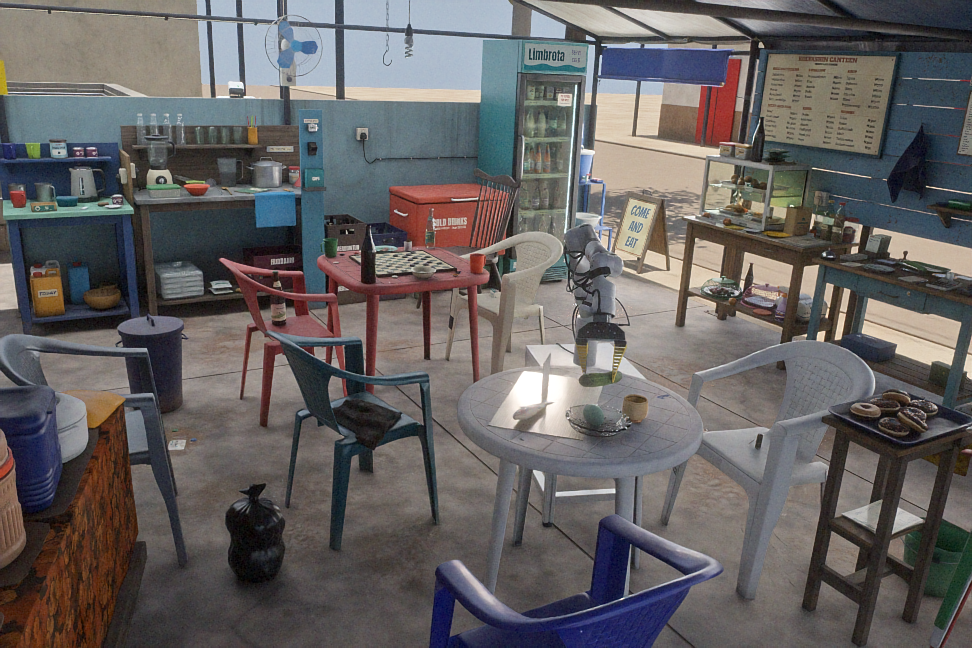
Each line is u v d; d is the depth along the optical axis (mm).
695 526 3353
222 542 3099
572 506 3464
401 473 3675
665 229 7419
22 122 5277
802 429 2752
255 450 3825
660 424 2589
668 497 3337
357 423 3141
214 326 5510
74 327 5368
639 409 2558
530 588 2910
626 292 6796
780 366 5171
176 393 4191
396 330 5595
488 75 6595
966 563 2487
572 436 2473
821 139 5320
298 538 3147
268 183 5848
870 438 2485
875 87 4944
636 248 7486
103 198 5466
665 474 3773
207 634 2607
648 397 2798
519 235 5054
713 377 3173
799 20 3076
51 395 2016
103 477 2285
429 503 3437
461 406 2659
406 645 2600
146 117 5629
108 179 5519
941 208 4536
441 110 6697
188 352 5018
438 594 1952
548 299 6493
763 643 2681
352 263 4419
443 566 1907
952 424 2605
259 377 4683
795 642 2692
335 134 6320
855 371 2971
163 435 3094
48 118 5343
